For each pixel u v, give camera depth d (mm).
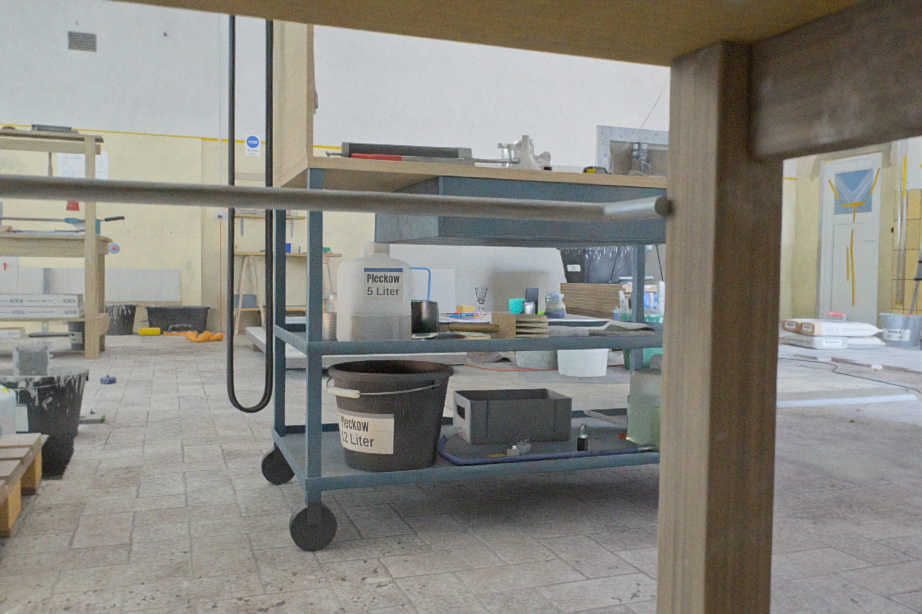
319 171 1669
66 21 7131
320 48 7914
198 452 2600
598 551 1726
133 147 7340
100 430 2928
